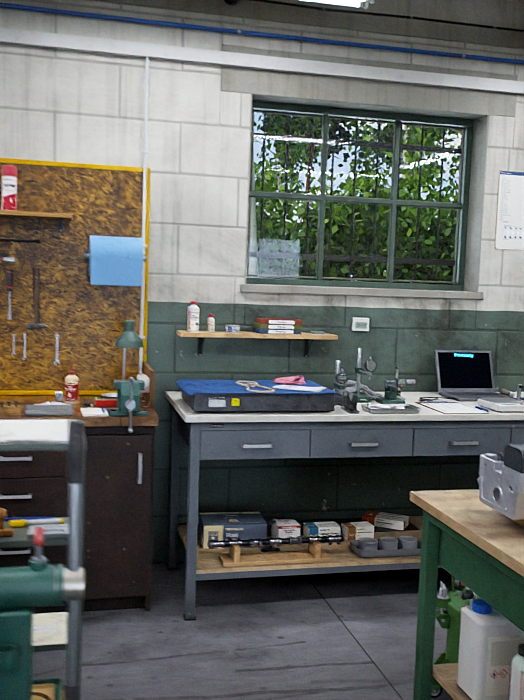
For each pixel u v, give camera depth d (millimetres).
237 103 4112
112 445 3522
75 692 1526
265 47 4119
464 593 2868
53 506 3488
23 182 3889
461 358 4443
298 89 4176
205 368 4204
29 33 3814
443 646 3410
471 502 2332
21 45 3849
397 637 3478
